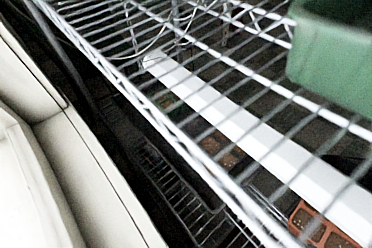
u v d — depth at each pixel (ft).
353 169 2.942
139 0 8.538
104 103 5.728
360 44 0.469
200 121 2.493
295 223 1.641
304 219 1.658
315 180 1.250
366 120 4.797
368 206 1.158
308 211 1.673
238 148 2.033
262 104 5.296
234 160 1.958
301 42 0.562
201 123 2.473
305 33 0.541
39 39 3.563
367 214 1.136
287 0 0.990
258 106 5.266
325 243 1.567
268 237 0.506
